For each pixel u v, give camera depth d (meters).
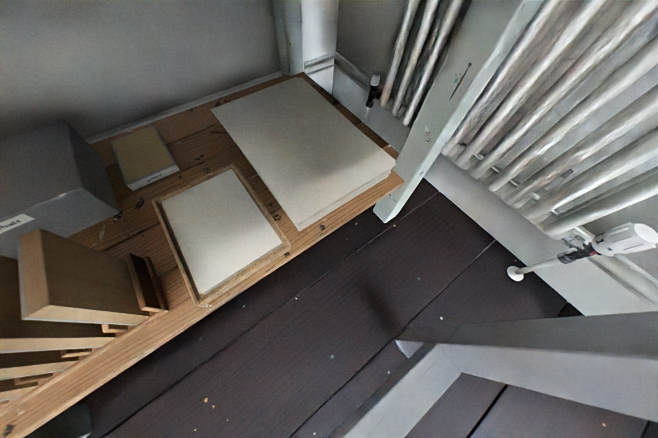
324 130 0.507
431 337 0.361
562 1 0.323
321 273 0.590
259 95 0.566
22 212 0.340
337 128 0.512
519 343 0.202
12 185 0.360
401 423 0.280
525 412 0.460
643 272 0.438
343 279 0.584
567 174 0.444
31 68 0.444
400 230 0.660
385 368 0.491
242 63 0.669
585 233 0.480
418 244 0.639
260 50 0.673
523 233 0.579
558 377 0.176
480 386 0.479
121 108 0.575
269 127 0.508
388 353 0.505
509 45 0.275
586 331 0.163
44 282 0.220
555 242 0.528
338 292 0.567
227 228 0.410
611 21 0.331
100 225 0.426
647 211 0.397
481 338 0.254
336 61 0.819
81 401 0.449
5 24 0.392
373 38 0.673
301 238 0.424
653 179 0.313
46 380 0.299
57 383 0.307
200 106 0.609
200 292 0.354
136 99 0.580
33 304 0.210
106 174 0.481
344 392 0.468
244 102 0.550
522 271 0.575
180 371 0.478
